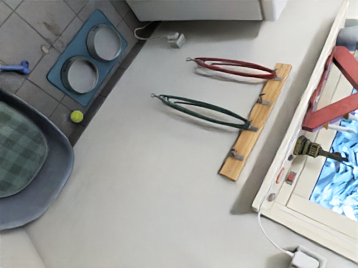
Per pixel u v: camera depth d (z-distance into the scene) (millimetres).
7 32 875
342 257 498
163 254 709
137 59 1287
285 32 882
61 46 1055
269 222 610
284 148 612
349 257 484
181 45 1144
